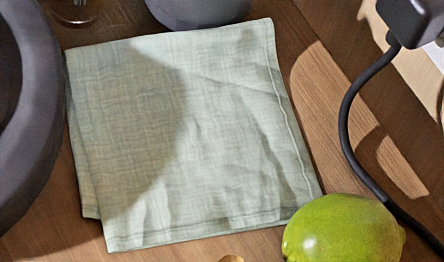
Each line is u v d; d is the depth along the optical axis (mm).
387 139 733
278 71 755
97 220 707
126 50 746
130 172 718
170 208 706
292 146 728
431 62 738
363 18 796
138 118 737
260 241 699
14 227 705
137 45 746
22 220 708
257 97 744
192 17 742
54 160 711
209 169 719
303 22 778
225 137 730
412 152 805
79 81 744
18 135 686
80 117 736
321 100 748
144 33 775
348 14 813
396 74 784
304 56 765
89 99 742
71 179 721
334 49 853
